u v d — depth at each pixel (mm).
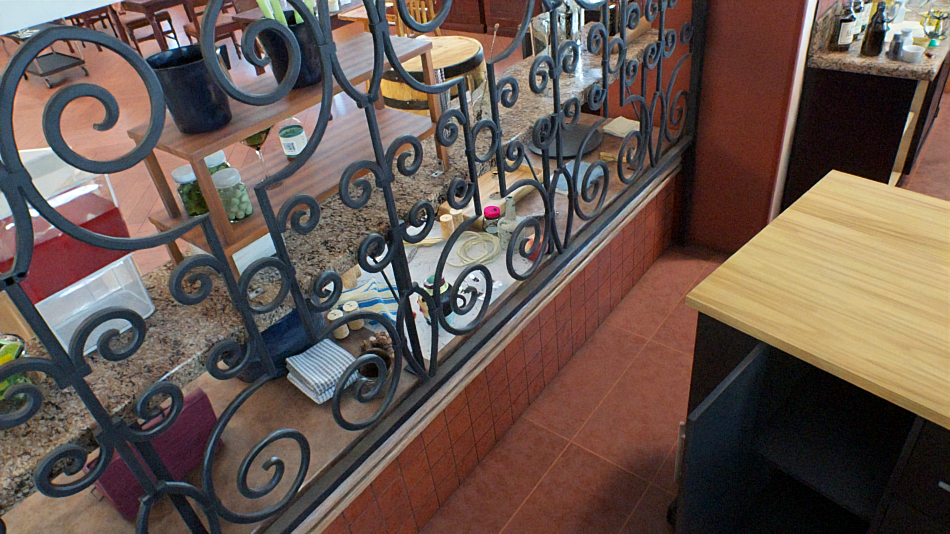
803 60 2637
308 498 1521
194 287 1372
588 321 2671
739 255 1584
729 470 1541
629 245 2785
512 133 1829
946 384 1199
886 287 1432
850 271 1490
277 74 1315
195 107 1151
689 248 3158
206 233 1105
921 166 3541
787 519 1890
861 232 1606
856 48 2658
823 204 1725
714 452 1401
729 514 1707
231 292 1179
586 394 2469
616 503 2082
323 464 1584
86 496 1583
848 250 1553
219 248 1130
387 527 1920
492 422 2256
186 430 1497
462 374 1967
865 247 1556
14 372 924
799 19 2366
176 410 1156
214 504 1287
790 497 1945
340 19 4809
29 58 829
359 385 1542
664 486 2113
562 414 2403
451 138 1546
